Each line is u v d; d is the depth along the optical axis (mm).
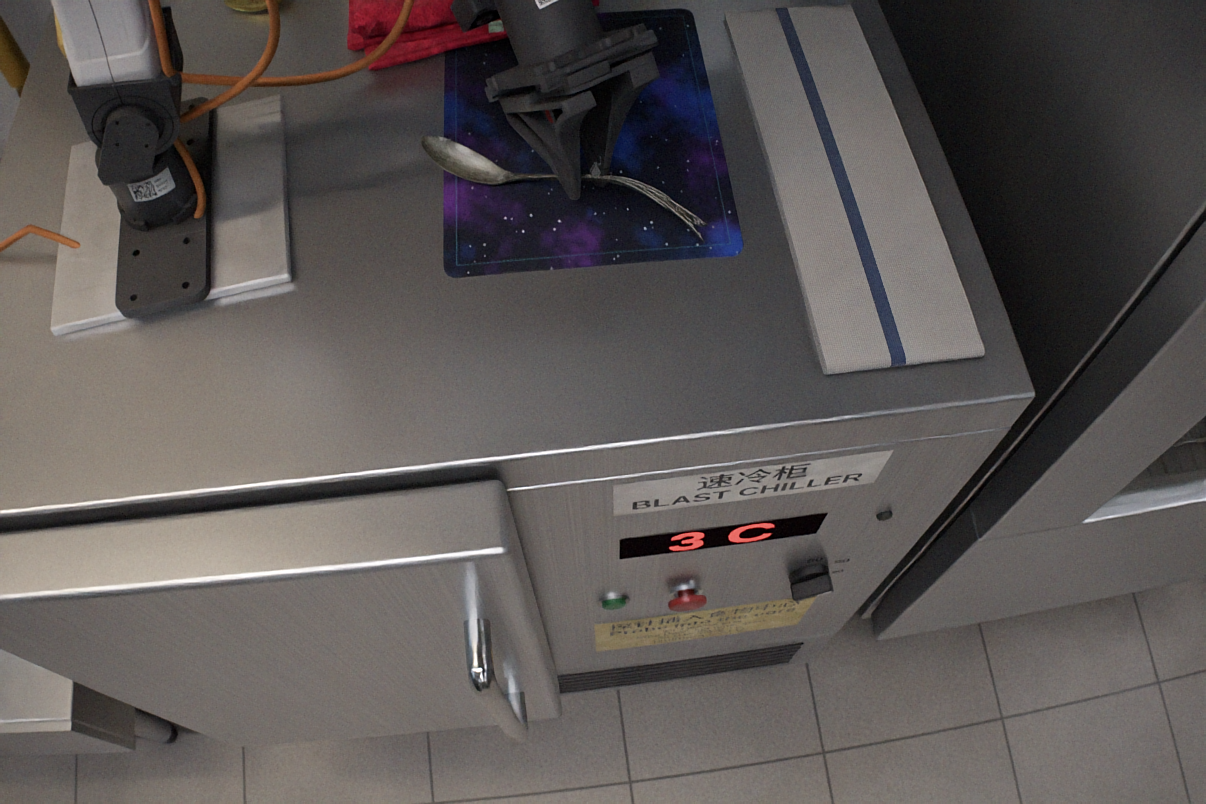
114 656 696
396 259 668
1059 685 1446
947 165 706
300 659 752
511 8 555
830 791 1384
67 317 640
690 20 775
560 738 1427
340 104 739
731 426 607
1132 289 602
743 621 1064
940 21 837
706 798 1384
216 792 1383
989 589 1115
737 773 1400
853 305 635
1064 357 708
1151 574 1217
